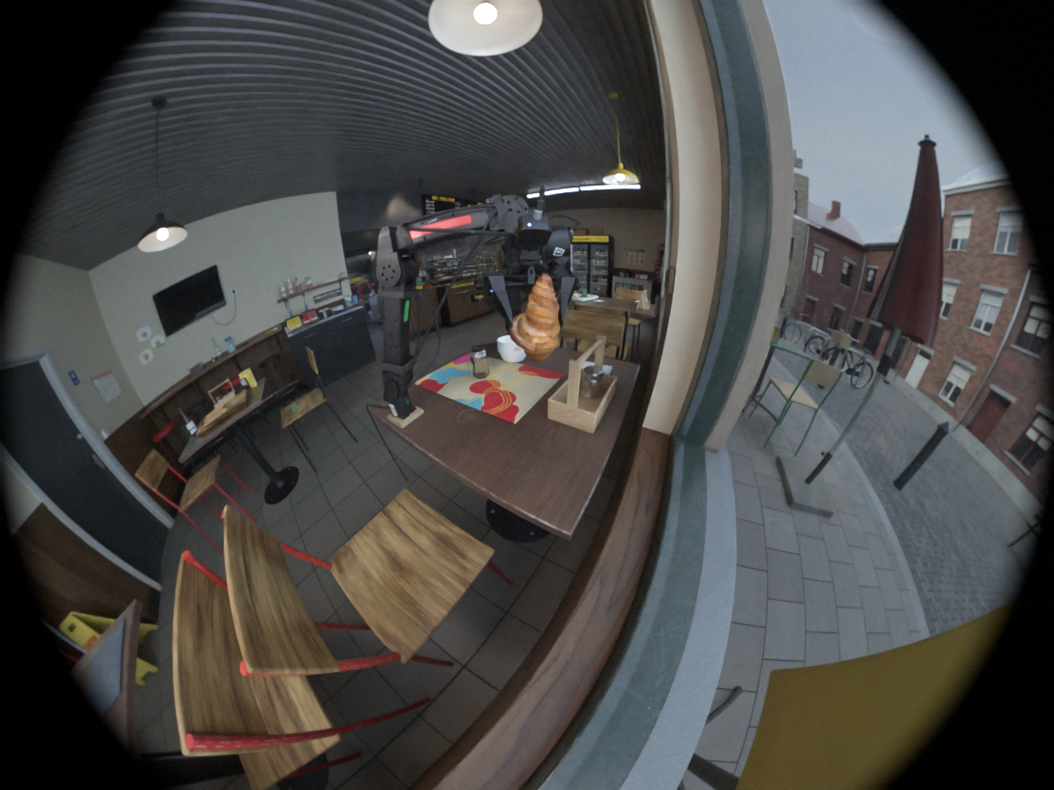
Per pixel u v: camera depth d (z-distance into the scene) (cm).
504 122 130.6
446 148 168.2
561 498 36.2
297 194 132.6
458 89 72.0
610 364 79.4
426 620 34.6
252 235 109.5
